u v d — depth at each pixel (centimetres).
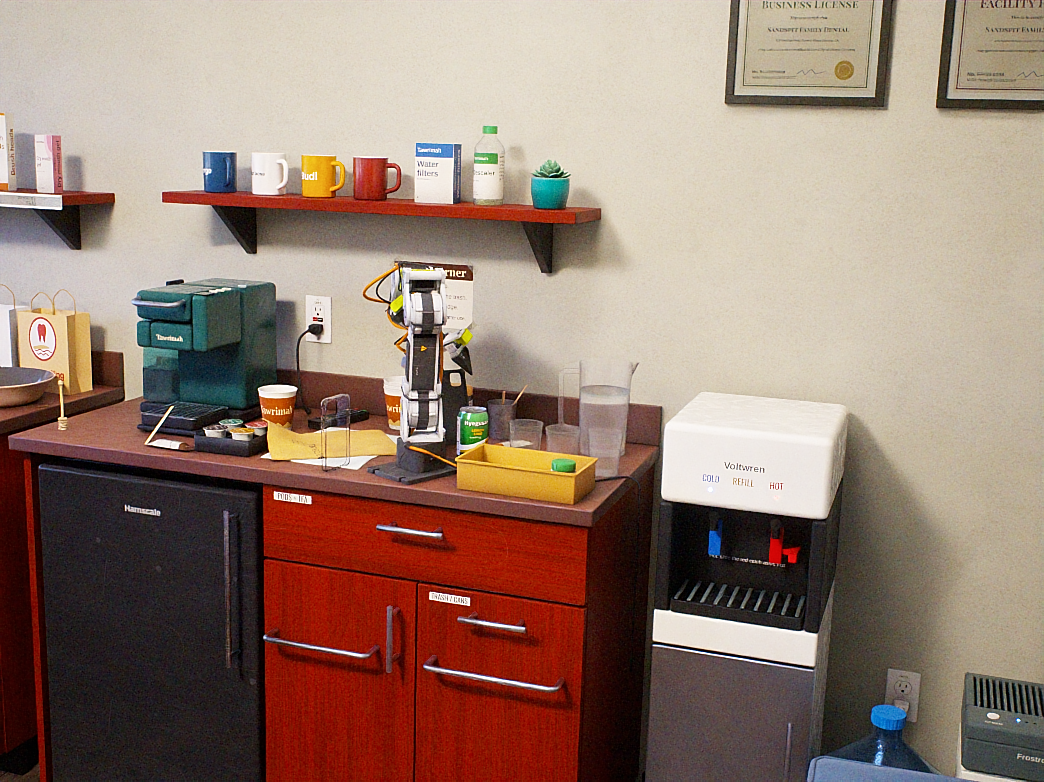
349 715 253.2
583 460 240.6
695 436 235.0
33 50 314.0
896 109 248.6
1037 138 241.0
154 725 271.7
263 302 287.7
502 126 276.5
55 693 279.6
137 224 312.9
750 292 264.7
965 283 250.1
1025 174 242.9
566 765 238.7
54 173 302.5
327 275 297.6
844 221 255.7
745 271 264.3
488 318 285.8
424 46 279.3
